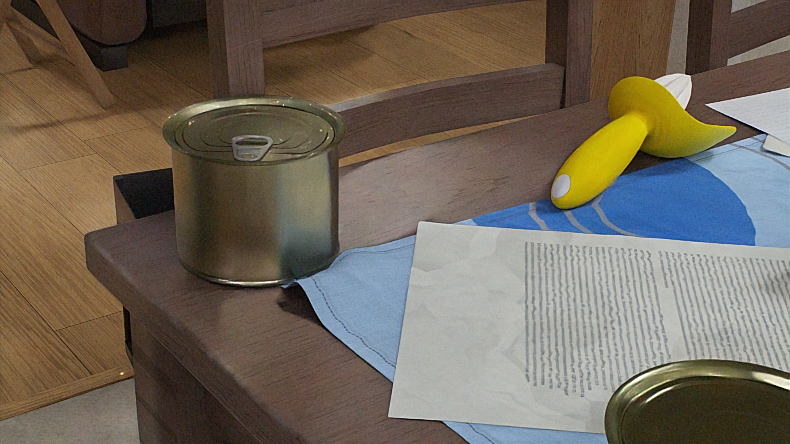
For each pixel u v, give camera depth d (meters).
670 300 0.735
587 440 0.612
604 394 0.647
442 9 1.206
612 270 0.766
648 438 0.487
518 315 0.715
